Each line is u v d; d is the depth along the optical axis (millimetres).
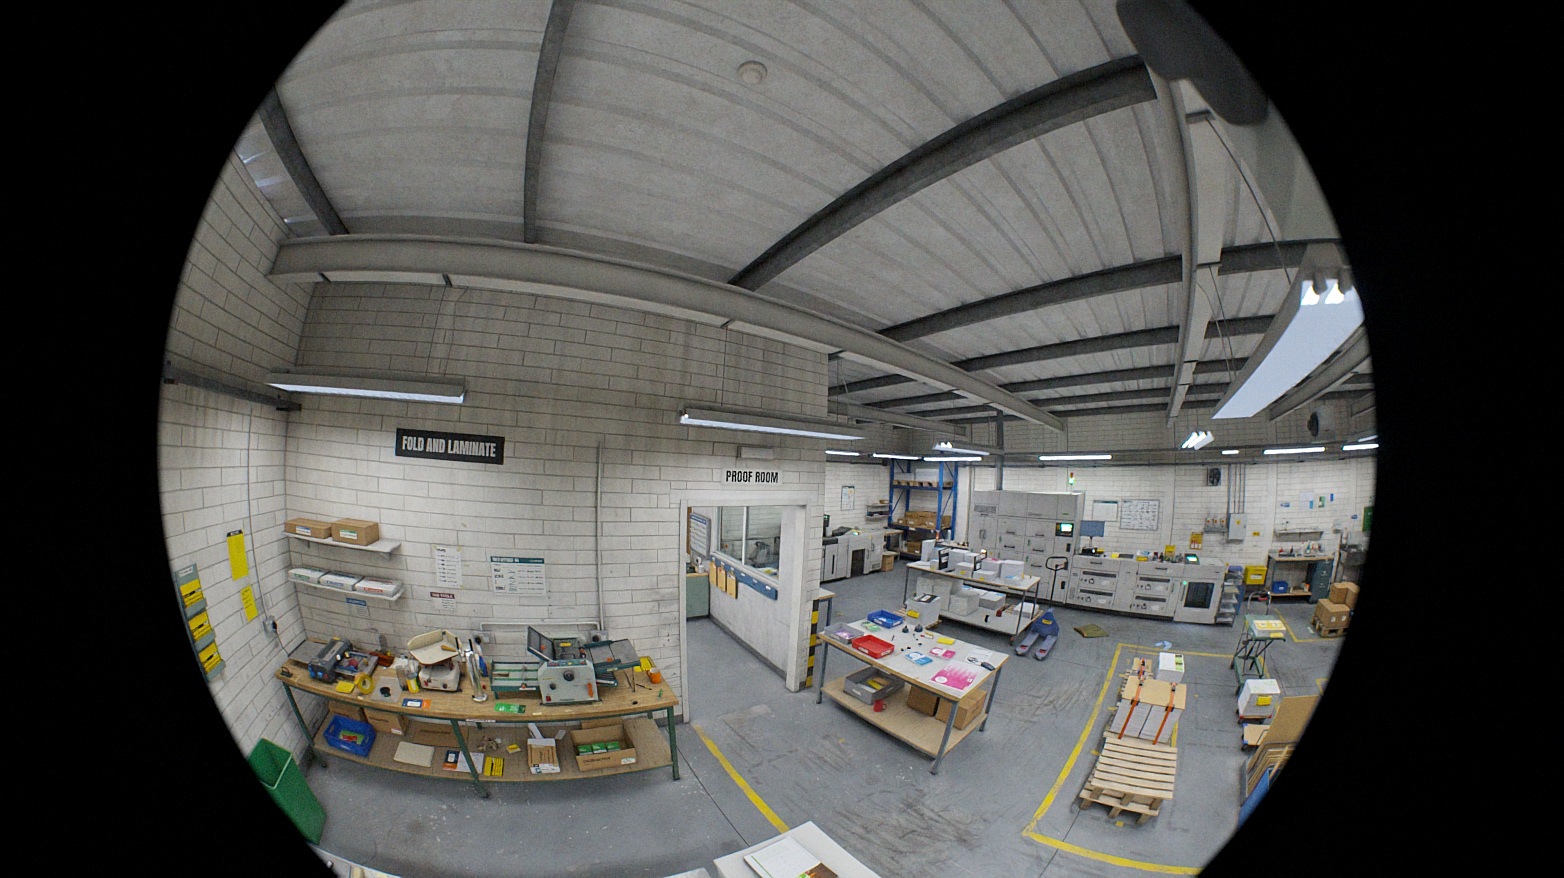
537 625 2269
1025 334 3015
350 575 1400
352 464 1532
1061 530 5263
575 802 1538
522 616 2215
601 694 1994
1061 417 6435
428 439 1912
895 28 619
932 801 1692
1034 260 1856
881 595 6818
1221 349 1879
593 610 2521
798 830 993
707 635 4892
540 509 2368
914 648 2899
